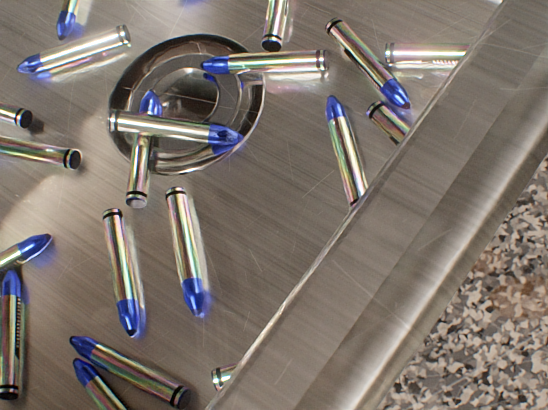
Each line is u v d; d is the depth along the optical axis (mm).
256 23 544
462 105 289
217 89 525
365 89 507
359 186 470
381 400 256
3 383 464
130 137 526
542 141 277
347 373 258
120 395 460
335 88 512
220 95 525
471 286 265
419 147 286
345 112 496
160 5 567
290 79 521
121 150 523
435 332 261
